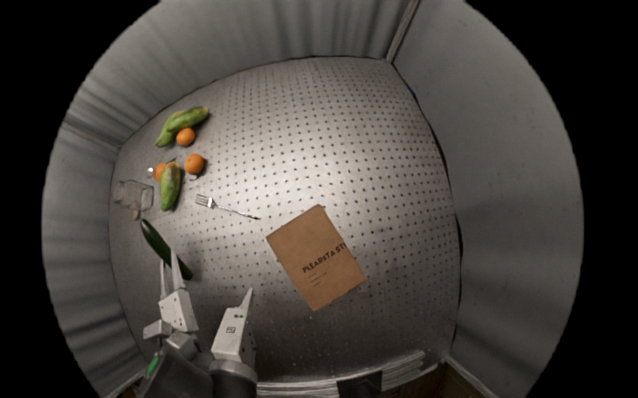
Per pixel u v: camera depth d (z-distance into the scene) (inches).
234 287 14.85
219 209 14.98
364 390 12.01
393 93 15.49
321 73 15.59
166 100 14.31
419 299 14.60
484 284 10.59
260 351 14.44
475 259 12.48
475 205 11.52
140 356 13.32
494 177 8.34
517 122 3.60
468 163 11.47
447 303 14.54
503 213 8.05
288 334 14.53
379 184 15.03
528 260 5.12
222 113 15.40
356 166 15.09
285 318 14.59
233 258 14.81
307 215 14.77
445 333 14.37
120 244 14.86
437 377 46.31
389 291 14.68
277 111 15.35
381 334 14.57
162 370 2.15
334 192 15.00
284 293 14.69
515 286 6.18
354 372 14.30
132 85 6.83
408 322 14.51
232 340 5.84
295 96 15.43
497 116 5.59
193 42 7.23
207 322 14.54
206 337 14.46
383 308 14.60
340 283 14.55
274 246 14.68
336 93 15.44
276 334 14.53
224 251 14.83
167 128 11.76
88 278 7.82
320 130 15.24
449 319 14.45
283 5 6.14
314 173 15.07
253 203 14.98
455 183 14.10
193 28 4.93
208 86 15.66
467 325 12.06
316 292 14.53
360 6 6.13
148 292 14.62
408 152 15.16
